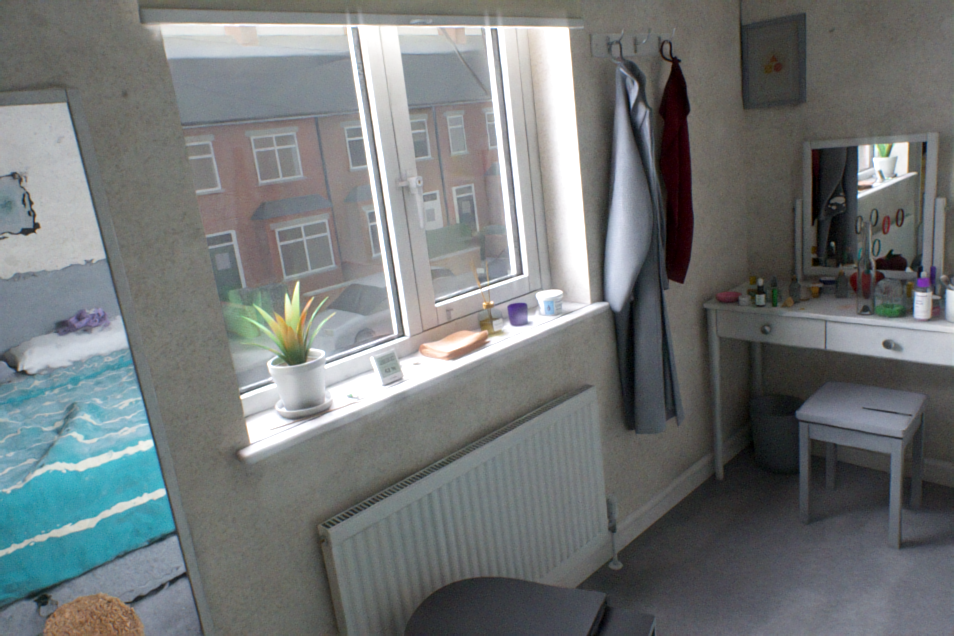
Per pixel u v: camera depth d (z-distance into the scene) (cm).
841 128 264.1
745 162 293.4
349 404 166.3
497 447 194.4
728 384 303.2
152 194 132.3
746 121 288.7
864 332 236.0
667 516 271.6
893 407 238.5
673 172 243.6
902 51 244.1
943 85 238.3
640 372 234.2
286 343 161.0
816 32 261.7
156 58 130.4
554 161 225.1
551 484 212.8
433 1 170.8
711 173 275.2
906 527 247.0
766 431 287.9
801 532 251.5
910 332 226.0
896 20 243.0
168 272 135.7
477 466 189.8
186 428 141.2
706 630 210.6
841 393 253.2
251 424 162.2
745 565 237.6
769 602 218.9
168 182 134.1
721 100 275.0
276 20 142.6
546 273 236.8
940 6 233.3
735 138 285.8
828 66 261.8
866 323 233.7
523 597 165.9
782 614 213.2
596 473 228.7
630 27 229.7
